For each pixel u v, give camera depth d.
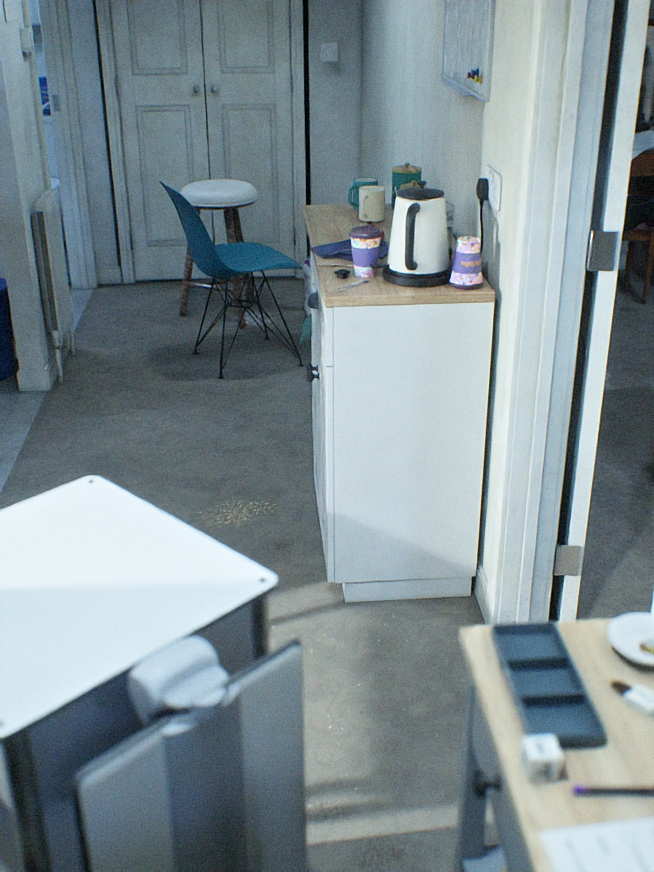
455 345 2.513
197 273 5.645
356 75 5.354
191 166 5.404
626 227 4.934
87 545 1.452
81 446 3.739
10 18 3.804
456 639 2.670
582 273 2.257
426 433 2.612
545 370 2.336
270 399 4.128
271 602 2.828
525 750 1.137
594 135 2.127
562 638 1.331
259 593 1.341
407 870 1.995
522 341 2.313
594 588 2.882
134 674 1.178
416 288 2.487
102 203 5.535
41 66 5.991
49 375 4.216
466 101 2.793
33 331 4.111
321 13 5.209
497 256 2.505
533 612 2.646
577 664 1.320
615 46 2.224
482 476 2.681
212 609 1.307
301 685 1.326
